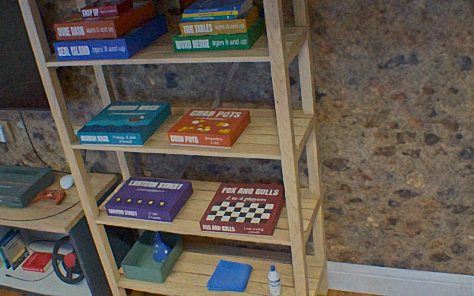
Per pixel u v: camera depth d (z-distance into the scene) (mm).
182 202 2178
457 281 2183
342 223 2282
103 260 2315
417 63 1833
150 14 1915
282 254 2401
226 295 2216
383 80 1905
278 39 1536
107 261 2308
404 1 1742
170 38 1906
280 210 2049
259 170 2291
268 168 2268
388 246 2260
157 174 2499
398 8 1763
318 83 1999
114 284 2375
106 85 2233
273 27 1523
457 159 1955
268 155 1751
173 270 2413
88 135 1977
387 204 2157
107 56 1780
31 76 2268
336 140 2093
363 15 1812
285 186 1787
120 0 1829
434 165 2002
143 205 2132
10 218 2302
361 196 2181
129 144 1938
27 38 2172
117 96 2349
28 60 2229
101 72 2205
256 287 2235
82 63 1820
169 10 2053
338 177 2173
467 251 2139
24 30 2156
